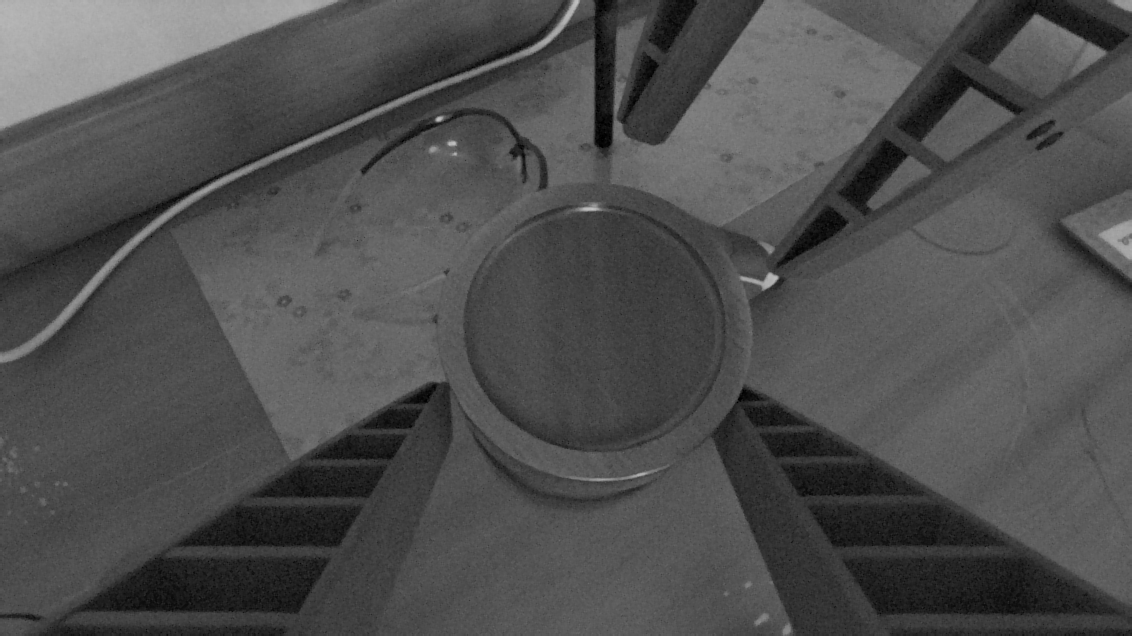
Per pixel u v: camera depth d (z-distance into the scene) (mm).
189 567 92
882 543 103
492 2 625
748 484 127
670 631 364
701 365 144
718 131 593
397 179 574
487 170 576
